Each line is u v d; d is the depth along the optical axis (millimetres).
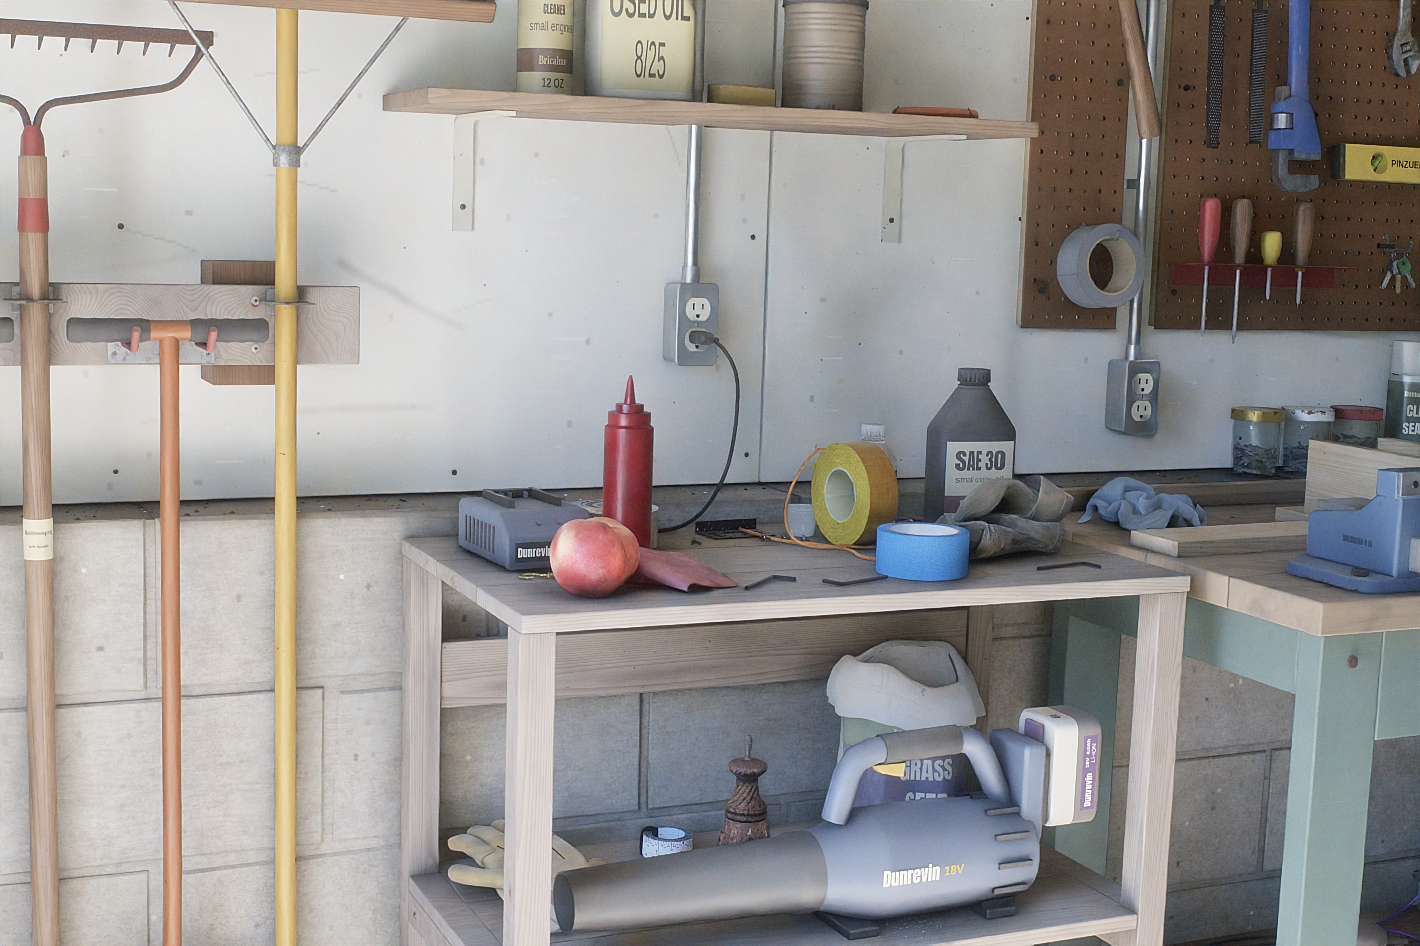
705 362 2438
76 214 2150
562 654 2302
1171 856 2795
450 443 2366
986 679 2553
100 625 2124
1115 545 2358
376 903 2302
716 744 2461
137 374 2201
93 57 2135
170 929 2142
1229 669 2241
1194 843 2809
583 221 2398
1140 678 2190
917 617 2500
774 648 2420
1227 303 2794
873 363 2594
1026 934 2142
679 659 2367
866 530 2237
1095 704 2578
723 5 2435
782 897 2054
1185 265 2751
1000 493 2207
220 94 2197
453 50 2301
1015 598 2067
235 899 2230
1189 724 2776
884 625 2481
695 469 2507
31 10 2101
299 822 2249
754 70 2465
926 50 2562
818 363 2559
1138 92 2607
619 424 2087
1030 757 2169
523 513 2072
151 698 2163
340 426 2307
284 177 2104
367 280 2296
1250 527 2401
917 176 2583
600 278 2417
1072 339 2720
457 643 2246
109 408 2193
